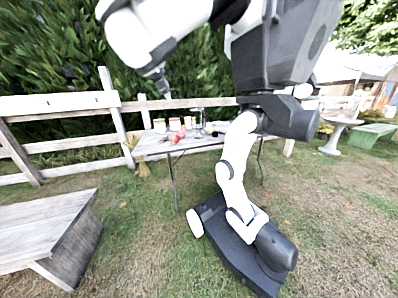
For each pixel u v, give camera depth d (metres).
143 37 0.210
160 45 0.215
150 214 1.018
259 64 0.328
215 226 0.752
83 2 1.579
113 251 0.741
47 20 1.332
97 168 1.650
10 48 1.376
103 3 0.163
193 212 0.832
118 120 1.433
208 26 2.028
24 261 0.395
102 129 2.062
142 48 0.217
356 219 0.857
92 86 1.743
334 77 4.656
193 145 0.773
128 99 2.082
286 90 0.606
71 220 0.541
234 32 0.373
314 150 2.098
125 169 1.742
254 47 0.319
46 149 1.359
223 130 1.072
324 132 2.476
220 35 2.318
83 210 0.619
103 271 0.639
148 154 0.736
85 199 0.671
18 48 1.352
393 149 1.961
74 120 1.721
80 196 0.695
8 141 1.137
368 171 1.411
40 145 1.324
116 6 0.165
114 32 0.194
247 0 0.222
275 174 1.486
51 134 2.001
